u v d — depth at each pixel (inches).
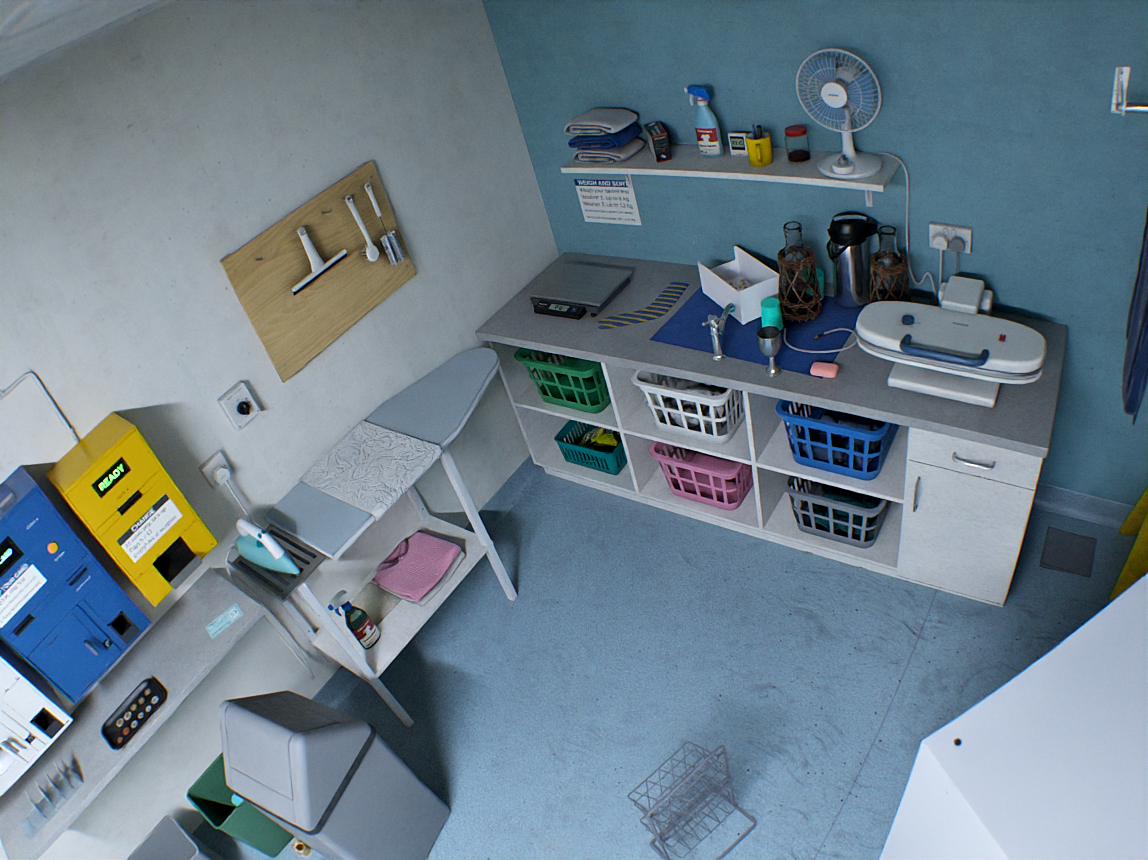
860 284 95.75
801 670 96.85
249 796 72.34
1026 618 90.73
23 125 59.25
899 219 91.27
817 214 98.56
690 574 114.81
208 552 81.20
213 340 84.71
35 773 68.73
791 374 91.37
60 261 66.60
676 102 99.58
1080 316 82.19
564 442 130.33
